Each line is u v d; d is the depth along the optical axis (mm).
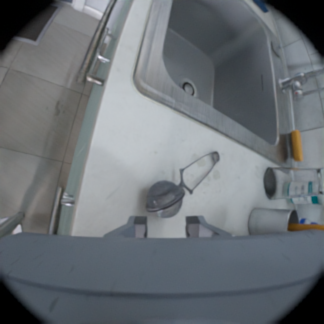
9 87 822
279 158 444
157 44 253
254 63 570
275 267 64
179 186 222
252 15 513
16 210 802
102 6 1044
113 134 204
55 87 961
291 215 313
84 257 74
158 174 233
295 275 58
